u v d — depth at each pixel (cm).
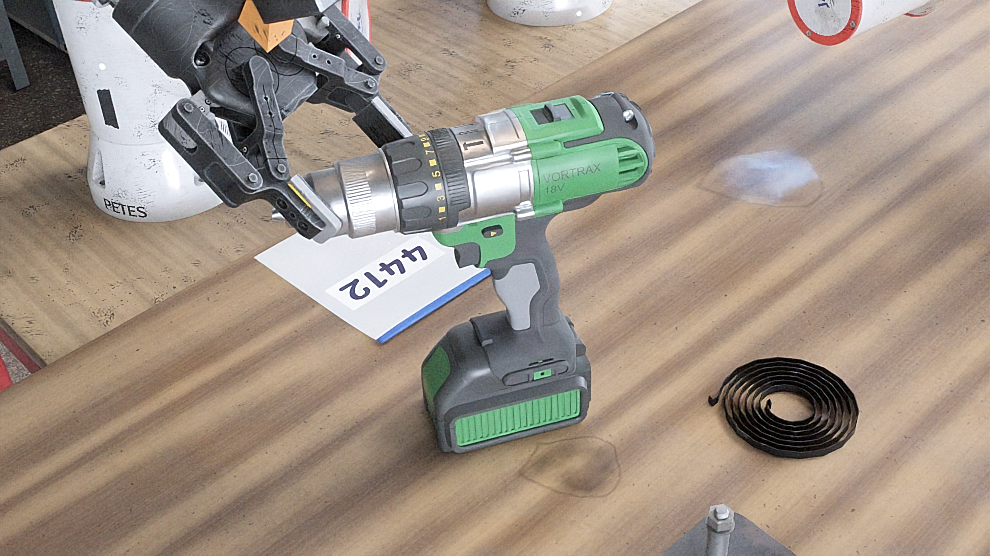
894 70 114.3
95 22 97.1
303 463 78.1
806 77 114.0
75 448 80.0
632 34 131.6
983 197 97.7
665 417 79.8
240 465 78.2
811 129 106.8
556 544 72.0
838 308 87.7
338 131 118.4
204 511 75.2
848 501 73.6
